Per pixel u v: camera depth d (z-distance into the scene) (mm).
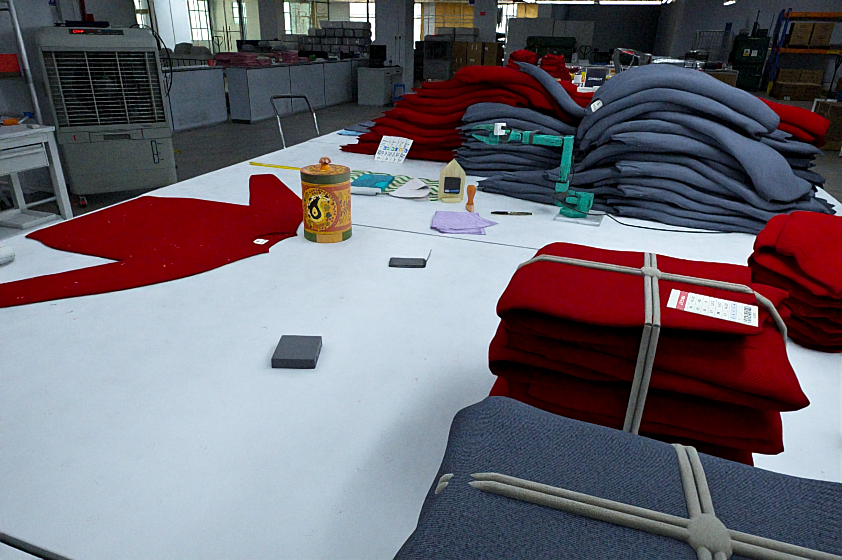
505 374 764
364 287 1314
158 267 1373
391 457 790
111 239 1545
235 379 957
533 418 487
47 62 4355
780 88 15475
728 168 1738
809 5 17027
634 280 770
